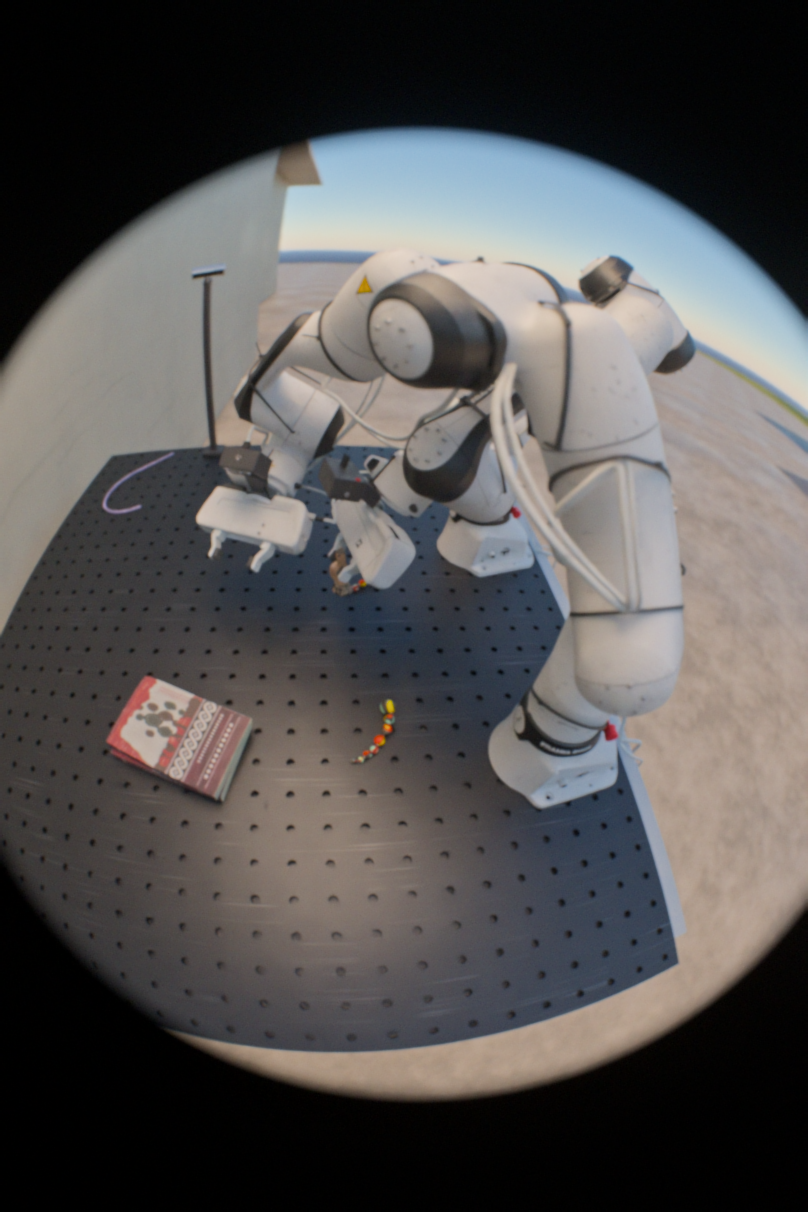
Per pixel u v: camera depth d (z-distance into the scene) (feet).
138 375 4.719
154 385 5.383
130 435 4.873
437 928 1.555
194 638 2.395
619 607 1.062
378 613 2.743
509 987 1.372
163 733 1.827
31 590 2.384
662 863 1.825
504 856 1.820
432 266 1.101
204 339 3.022
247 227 8.117
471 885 1.710
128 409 4.648
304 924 1.487
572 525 1.187
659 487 1.040
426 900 1.641
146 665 2.207
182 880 1.494
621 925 1.584
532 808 2.003
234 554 2.926
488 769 2.128
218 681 2.233
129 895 1.362
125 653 2.229
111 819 1.583
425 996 1.351
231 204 6.063
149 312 4.455
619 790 2.136
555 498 1.216
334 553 2.290
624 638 1.115
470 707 2.370
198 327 6.840
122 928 1.233
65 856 1.362
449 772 2.091
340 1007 1.242
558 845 1.876
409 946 1.485
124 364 4.194
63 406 3.018
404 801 1.957
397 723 2.242
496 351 0.926
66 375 2.897
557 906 1.659
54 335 2.385
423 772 2.073
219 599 2.627
